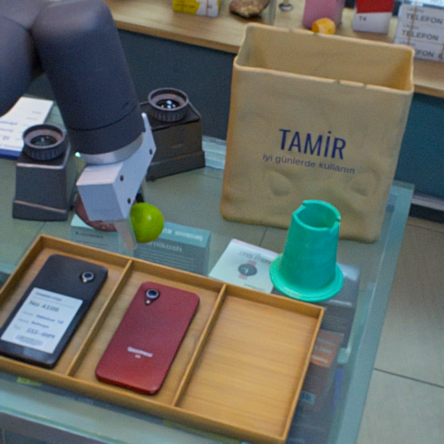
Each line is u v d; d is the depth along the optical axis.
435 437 2.188
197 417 0.964
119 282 1.104
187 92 2.735
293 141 1.146
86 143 0.888
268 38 1.182
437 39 2.554
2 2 0.883
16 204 1.193
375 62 1.179
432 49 2.574
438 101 2.542
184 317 1.080
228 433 0.965
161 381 1.004
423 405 2.259
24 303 1.075
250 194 1.206
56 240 1.153
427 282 2.597
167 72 2.714
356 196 1.181
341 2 2.661
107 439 0.969
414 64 2.568
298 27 2.681
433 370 2.348
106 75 0.852
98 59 0.840
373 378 2.313
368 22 2.674
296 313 1.110
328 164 1.158
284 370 1.042
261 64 1.208
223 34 2.616
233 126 1.145
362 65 1.184
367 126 1.115
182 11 2.697
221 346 1.062
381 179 1.156
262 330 1.086
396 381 2.311
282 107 1.117
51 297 1.086
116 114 0.874
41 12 0.852
